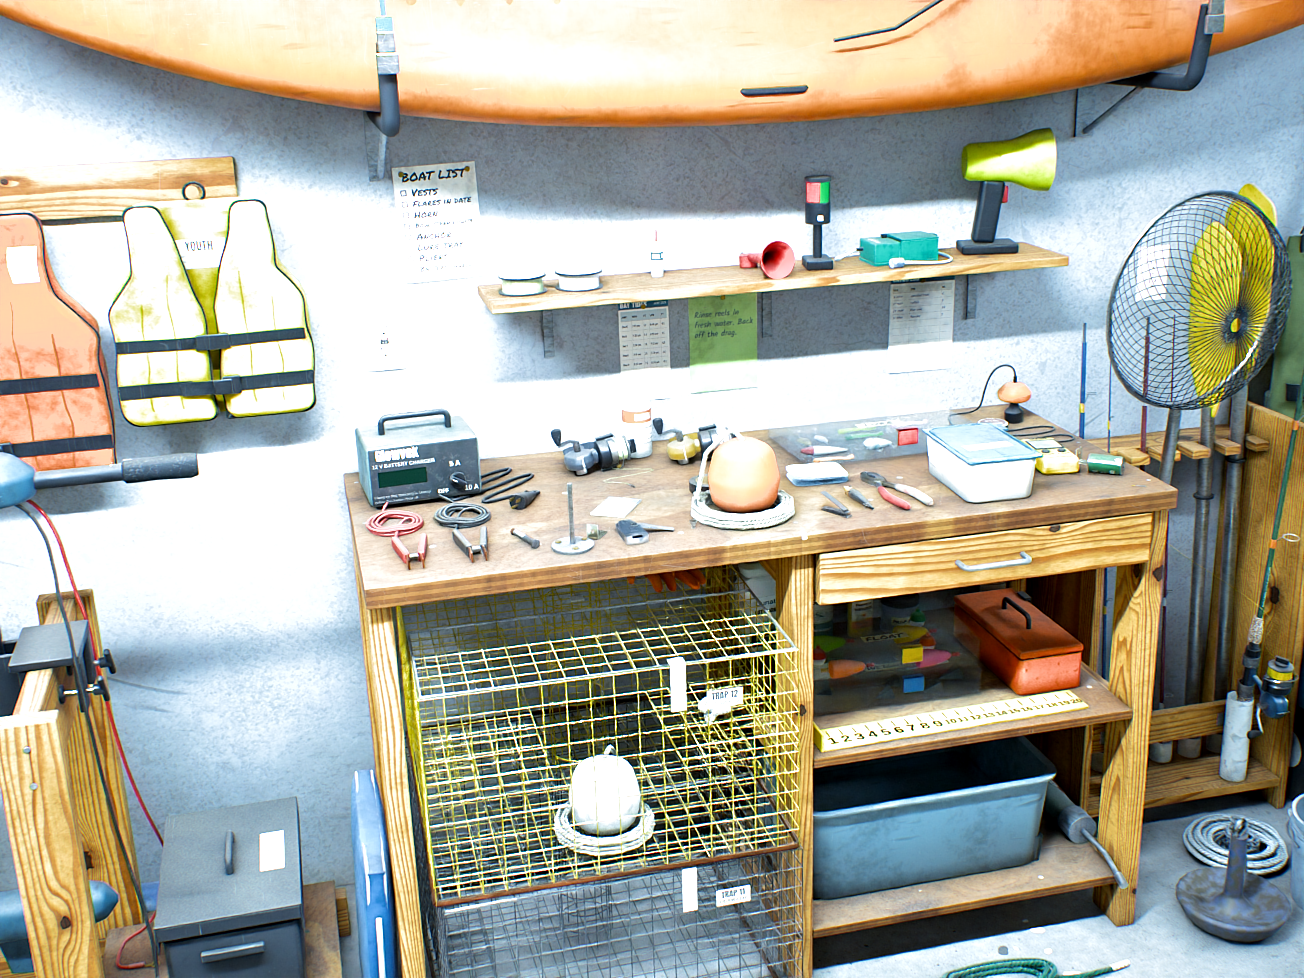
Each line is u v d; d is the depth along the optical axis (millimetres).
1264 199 2980
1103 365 3147
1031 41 2570
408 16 2335
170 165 2553
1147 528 2580
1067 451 2686
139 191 2554
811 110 2533
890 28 2491
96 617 2630
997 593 3010
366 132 2628
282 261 2666
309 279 2687
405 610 2929
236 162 2596
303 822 3016
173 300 2537
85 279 2594
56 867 2213
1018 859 2852
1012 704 2736
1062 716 2699
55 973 2266
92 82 2502
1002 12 2570
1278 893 2870
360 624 2852
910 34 2548
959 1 2565
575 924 2930
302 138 2610
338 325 2725
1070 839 2923
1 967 2759
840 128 2845
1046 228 3016
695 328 2893
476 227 2728
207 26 2247
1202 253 3077
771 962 2798
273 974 2464
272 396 2641
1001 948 2817
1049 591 3137
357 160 2644
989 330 3055
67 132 2516
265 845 2592
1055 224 3018
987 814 2790
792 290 2922
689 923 2921
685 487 2664
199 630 2839
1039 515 2516
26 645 2357
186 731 2895
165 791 2923
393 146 2652
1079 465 2709
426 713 2928
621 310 2845
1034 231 3012
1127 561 2591
